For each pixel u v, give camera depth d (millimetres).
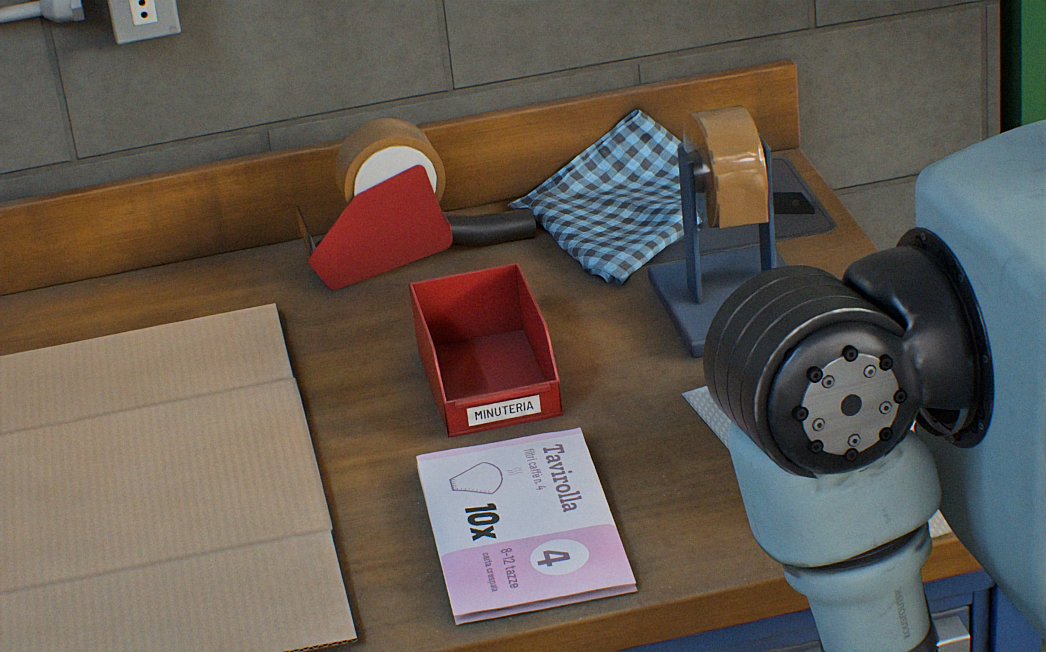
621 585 1740
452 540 1793
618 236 2223
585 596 1731
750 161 1982
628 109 2328
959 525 1284
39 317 2232
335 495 1898
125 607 1762
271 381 2048
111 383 2075
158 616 1748
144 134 2262
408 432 1974
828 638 1254
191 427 1991
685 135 2056
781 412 1160
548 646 1719
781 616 1787
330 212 2314
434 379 1981
